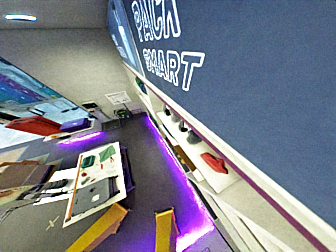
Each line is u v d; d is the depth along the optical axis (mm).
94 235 916
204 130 273
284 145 114
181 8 146
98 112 2700
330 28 60
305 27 67
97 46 1518
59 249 1202
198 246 1070
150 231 1283
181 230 1277
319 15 61
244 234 482
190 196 1553
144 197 1570
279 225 217
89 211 1130
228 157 208
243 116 143
